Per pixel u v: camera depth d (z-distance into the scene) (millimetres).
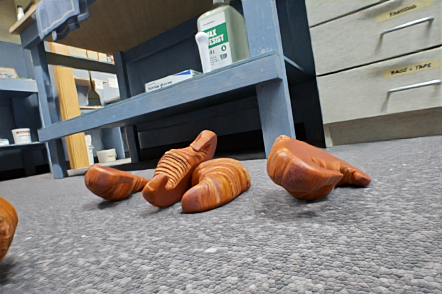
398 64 664
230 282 147
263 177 457
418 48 639
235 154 1098
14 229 206
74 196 598
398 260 142
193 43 1585
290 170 216
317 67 769
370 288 123
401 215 202
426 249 149
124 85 1806
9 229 185
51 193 734
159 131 1827
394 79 672
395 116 696
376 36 682
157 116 1548
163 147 1811
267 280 143
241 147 1476
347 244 169
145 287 156
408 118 704
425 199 228
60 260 220
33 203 590
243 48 833
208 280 152
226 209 294
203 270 165
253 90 1146
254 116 1421
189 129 1678
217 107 1460
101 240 255
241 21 849
